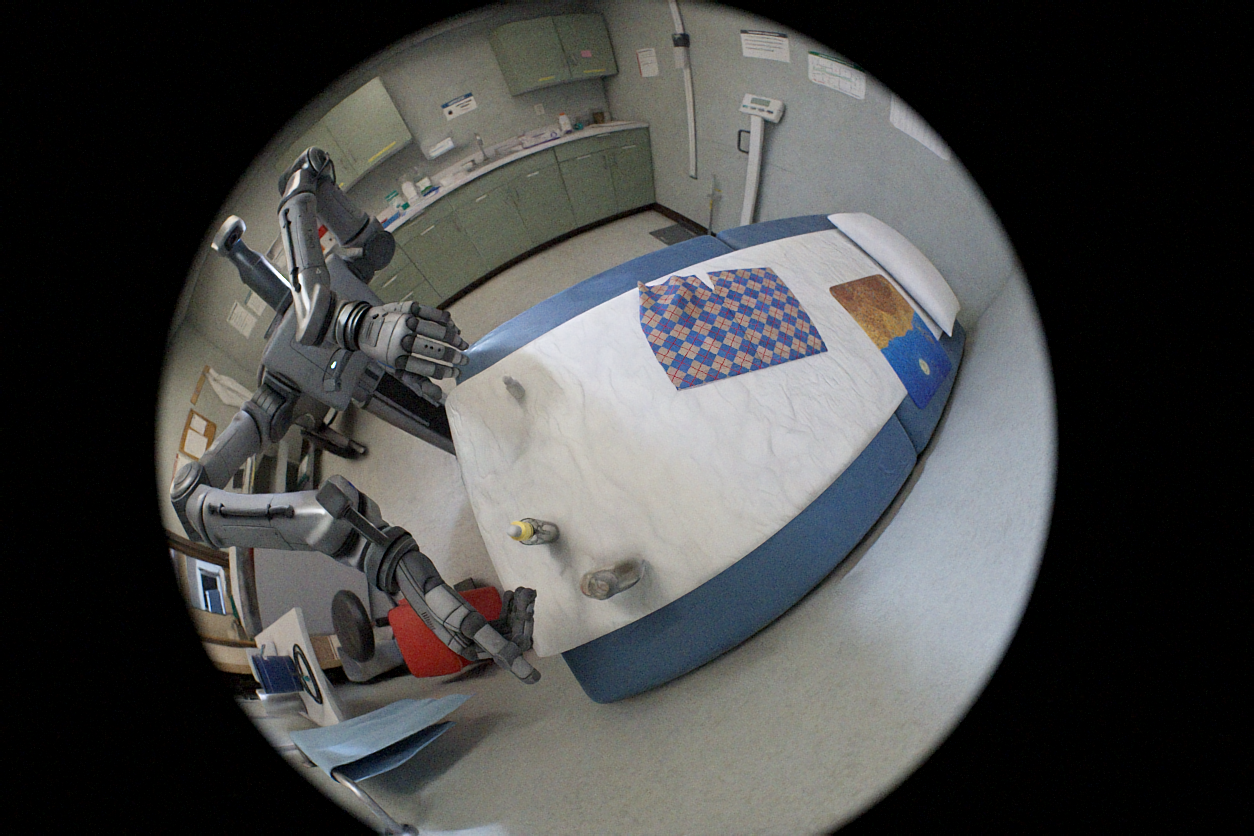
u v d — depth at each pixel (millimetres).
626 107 1041
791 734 90
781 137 547
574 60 506
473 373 455
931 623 69
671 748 145
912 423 282
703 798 64
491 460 381
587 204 1641
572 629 287
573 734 225
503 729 269
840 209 624
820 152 458
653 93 773
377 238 329
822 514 281
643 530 320
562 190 1453
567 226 1756
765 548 285
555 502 350
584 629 287
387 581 162
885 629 116
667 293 431
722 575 285
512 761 170
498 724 290
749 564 283
